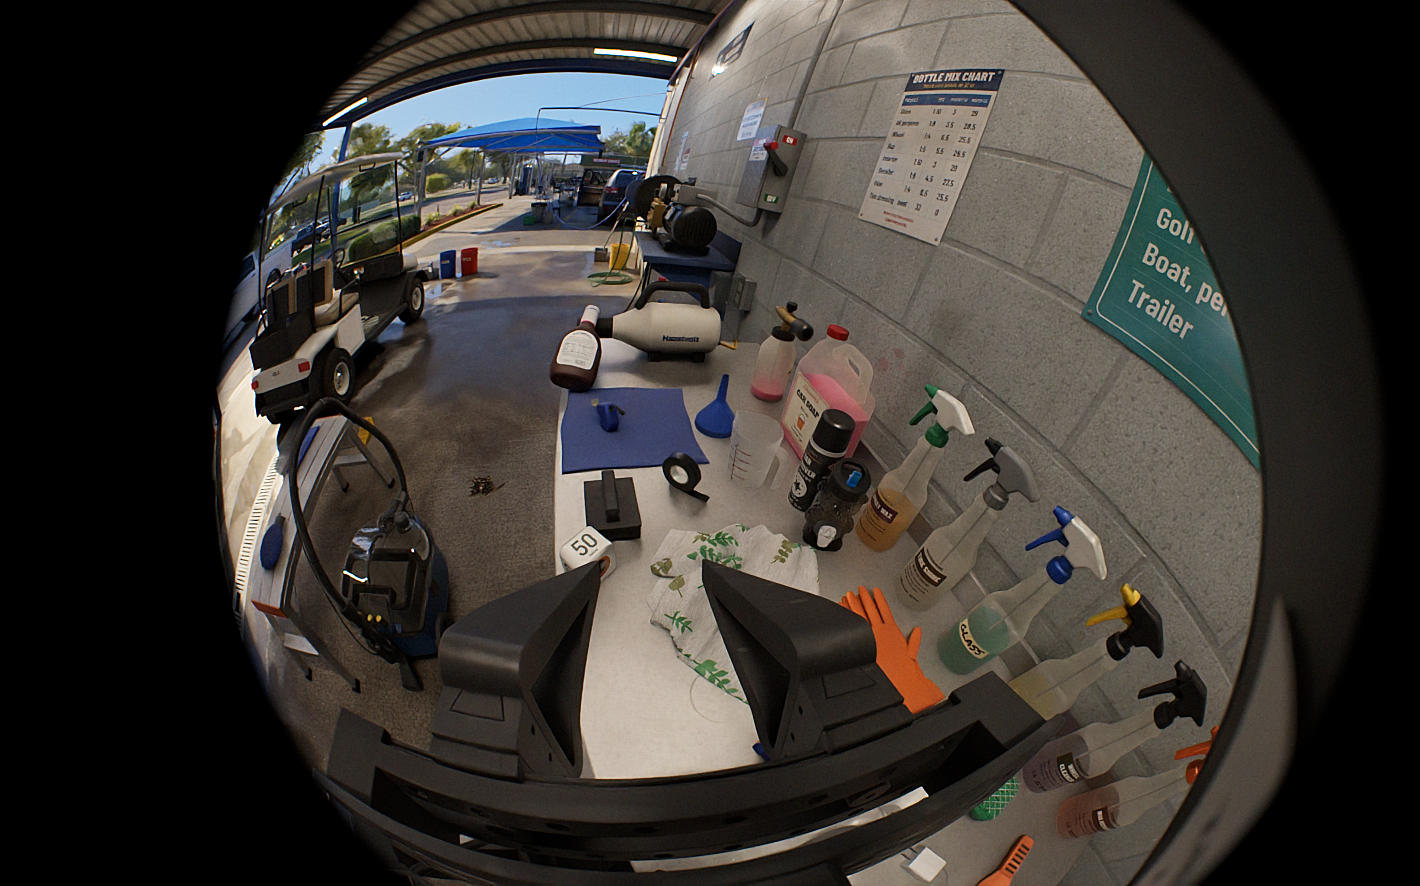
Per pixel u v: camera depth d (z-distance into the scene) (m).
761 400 0.946
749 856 0.222
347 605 0.351
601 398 0.750
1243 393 0.200
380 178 9.349
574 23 1.469
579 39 1.922
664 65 3.326
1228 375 0.217
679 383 0.896
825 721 0.056
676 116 2.722
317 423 0.566
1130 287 0.320
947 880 0.203
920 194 0.601
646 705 0.337
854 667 0.071
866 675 0.069
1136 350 0.331
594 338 0.758
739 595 0.096
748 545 0.550
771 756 0.080
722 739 0.334
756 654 0.102
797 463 0.785
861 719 0.058
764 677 0.095
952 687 0.458
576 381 0.708
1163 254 0.263
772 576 0.535
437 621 0.715
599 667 0.351
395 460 0.780
